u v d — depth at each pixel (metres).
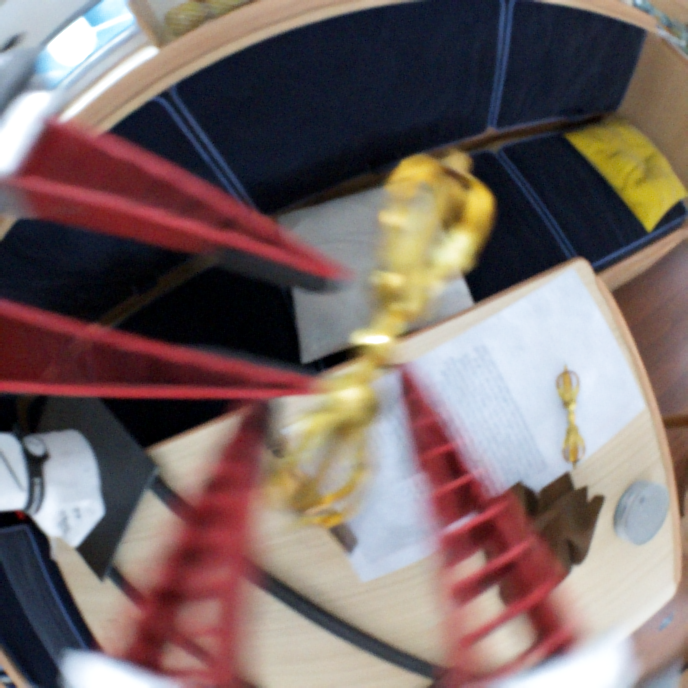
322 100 0.540
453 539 0.053
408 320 0.094
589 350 0.383
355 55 0.459
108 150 0.056
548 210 0.741
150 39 0.355
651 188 0.597
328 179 0.770
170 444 0.455
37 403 0.904
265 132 0.570
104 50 0.398
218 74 0.411
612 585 0.299
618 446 0.349
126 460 0.434
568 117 0.712
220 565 0.052
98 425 0.455
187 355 0.067
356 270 0.671
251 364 0.076
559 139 0.772
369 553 0.381
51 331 0.061
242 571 0.060
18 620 0.389
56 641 0.384
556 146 0.766
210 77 0.410
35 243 0.500
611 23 0.341
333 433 0.100
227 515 0.062
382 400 0.096
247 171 0.651
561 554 0.320
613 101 0.670
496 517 0.057
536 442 0.374
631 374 0.363
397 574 0.370
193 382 0.793
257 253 0.077
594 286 0.398
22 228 0.447
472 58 0.511
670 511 0.302
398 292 0.088
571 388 0.373
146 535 0.432
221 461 0.080
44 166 0.054
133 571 0.423
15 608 0.415
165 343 0.829
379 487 0.397
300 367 0.760
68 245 0.565
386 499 0.393
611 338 0.379
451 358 0.415
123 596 0.415
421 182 0.100
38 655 0.349
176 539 0.058
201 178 0.613
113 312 0.972
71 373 0.488
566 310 0.399
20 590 0.431
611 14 0.291
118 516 0.419
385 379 0.423
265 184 0.707
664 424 0.869
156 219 0.064
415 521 0.381
